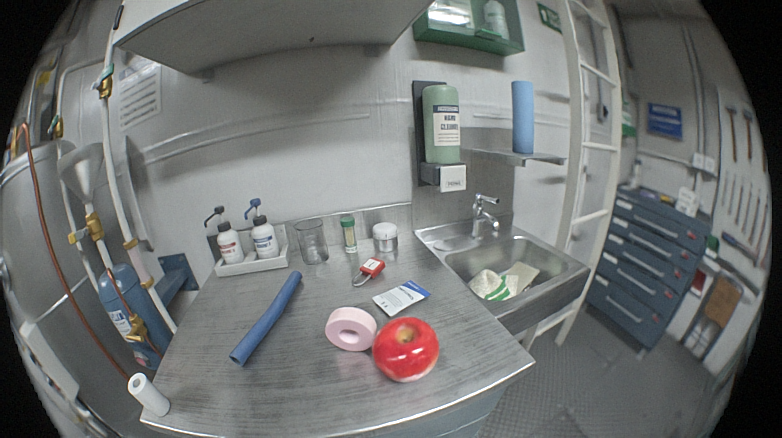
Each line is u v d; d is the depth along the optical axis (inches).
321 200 23.90
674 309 21.19
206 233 21.41
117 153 14.39
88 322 8.42
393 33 16.67
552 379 35.12
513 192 30.17
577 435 21.14
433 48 20.80
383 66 20.48
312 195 23.45
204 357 10.76
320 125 21.19
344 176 23.66
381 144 23.46
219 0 6.60
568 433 22.48
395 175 25.05
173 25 6.53
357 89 20.78
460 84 23.04
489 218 24.64
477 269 27.44
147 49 7.08
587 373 32.82
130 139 14.70
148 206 18.04
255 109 18.82
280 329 13.83
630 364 28.72
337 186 23.83
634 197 32.36
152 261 20.03
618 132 24.32
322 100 20.34
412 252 22.67
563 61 24.84
